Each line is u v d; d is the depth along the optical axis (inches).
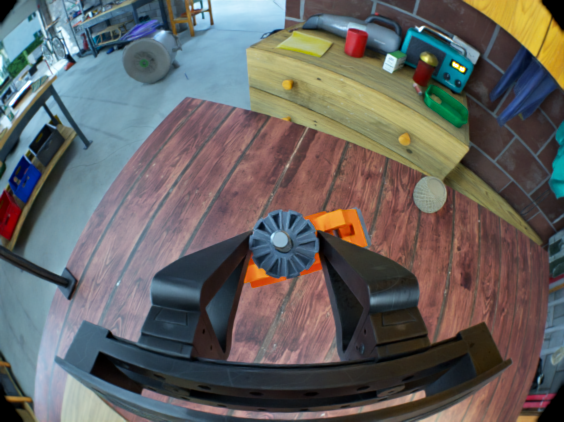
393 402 11.77
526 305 13.81
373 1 22.96
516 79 15.15
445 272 16.56
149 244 17.37
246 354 13.98
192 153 21.60
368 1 23.39
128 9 66.63
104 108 69.05
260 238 4.89
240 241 4.69
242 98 67.23
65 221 47.14
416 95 22.06
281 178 20.40
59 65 117.03
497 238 17.90
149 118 64.06
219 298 4.23
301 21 32.68
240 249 4.57
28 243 42.64
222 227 18.25
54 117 54.48
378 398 2.35
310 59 24.03
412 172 21.23
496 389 9.91
